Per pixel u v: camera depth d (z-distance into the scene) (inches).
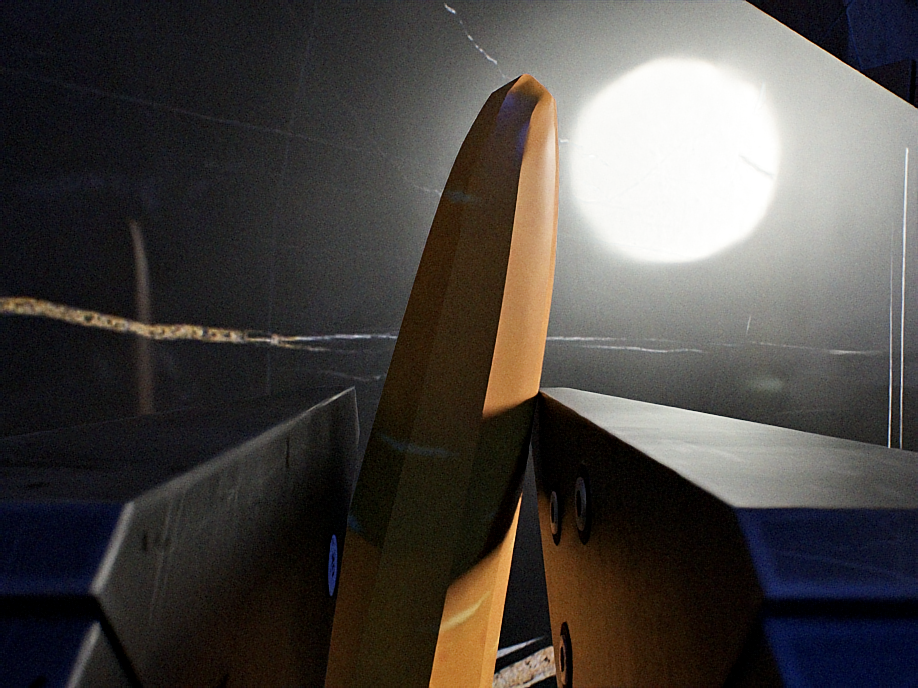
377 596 4.39
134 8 6.82
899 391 17.90
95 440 2.36
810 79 14.60
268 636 2.64
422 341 4.35
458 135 9.21
